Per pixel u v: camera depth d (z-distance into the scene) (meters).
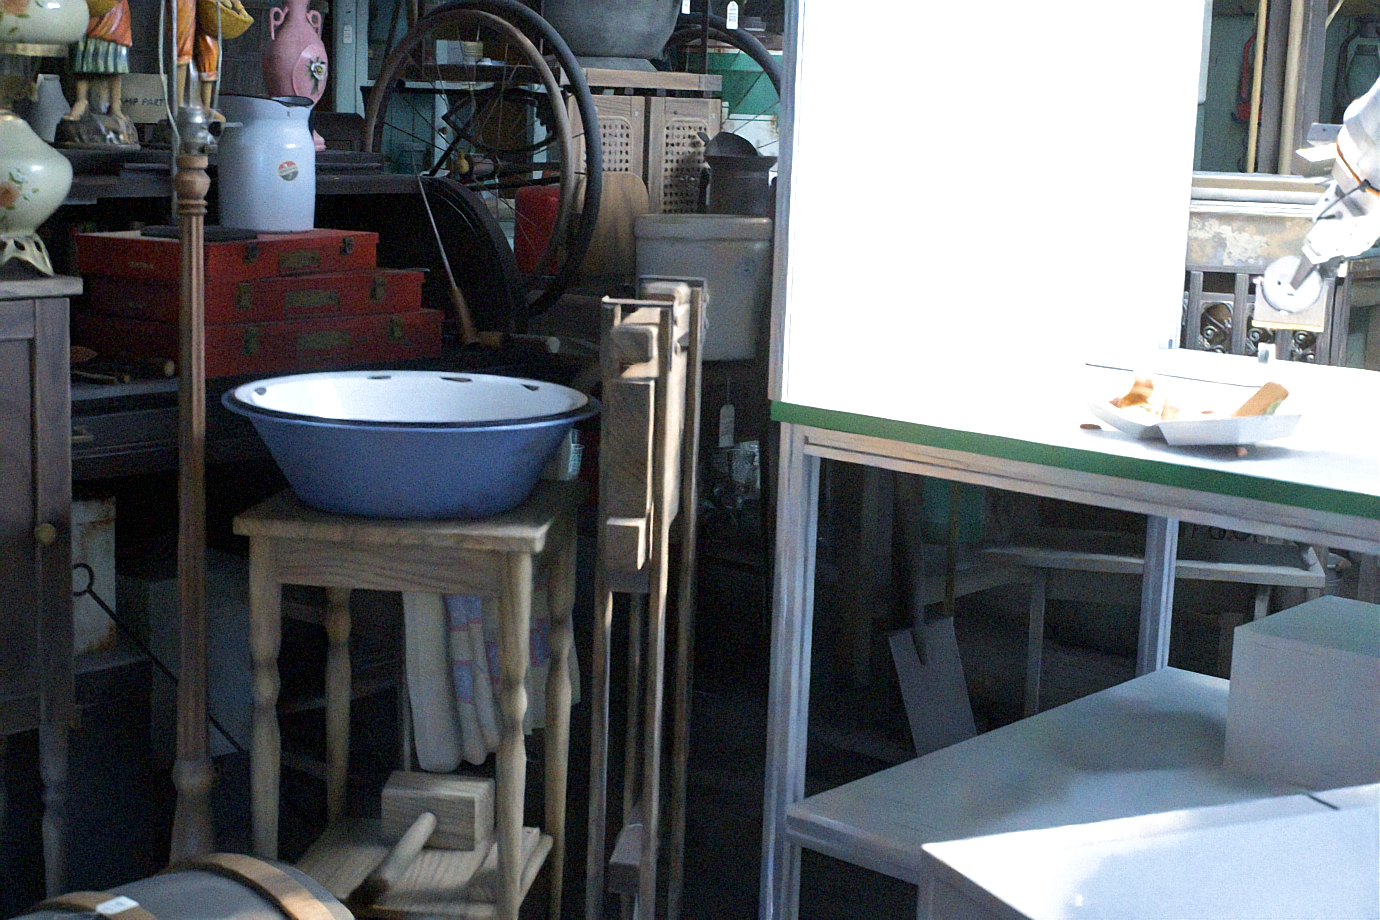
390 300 3.319
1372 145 2.572
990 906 1.602
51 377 2.616
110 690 3.041
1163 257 3.564
